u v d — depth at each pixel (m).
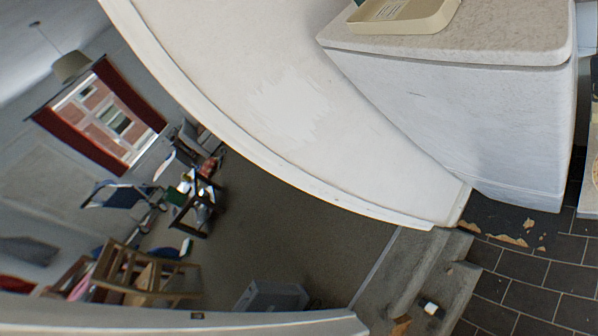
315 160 0.565
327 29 0.505
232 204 1.216
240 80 0.436
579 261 0.645
